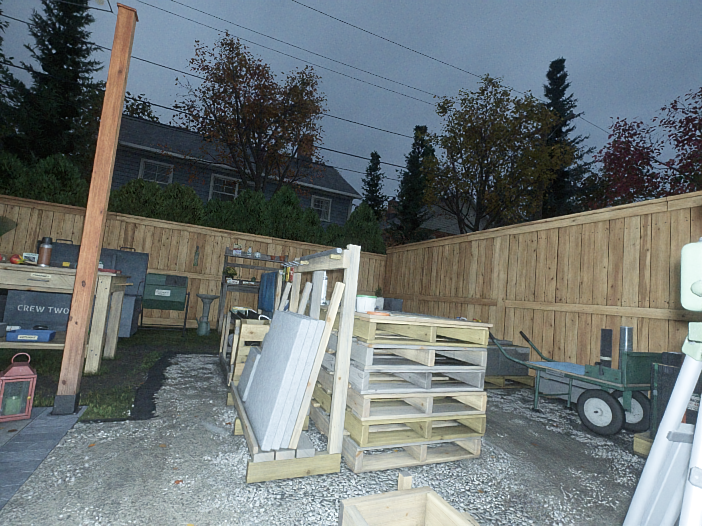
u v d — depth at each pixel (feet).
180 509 4.226
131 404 7.540
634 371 8.244
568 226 13.240
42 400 7.260
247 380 7.253
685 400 1.840
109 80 7.186
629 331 10.239
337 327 6.908
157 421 6.771
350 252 5.590
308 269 7.212
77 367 6.805
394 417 5.796
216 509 4.294
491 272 16.437
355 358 5.947
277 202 26.098
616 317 11.376
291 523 4.185
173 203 22.529
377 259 25.394
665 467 2.005
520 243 15.135
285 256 21.905
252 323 8.808
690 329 1.648
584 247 12.590
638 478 6.278
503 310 15.457
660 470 1.985
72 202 20.764
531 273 14.456
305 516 4.349
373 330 5.705
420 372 6.282
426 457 6.189
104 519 3.928
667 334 10.111
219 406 7.951
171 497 4.445
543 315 13.739
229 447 5.983
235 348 9.700
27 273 8.954
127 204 21.474
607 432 8.310
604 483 5.971
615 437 8.481
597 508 5.153
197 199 23.766
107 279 9.652
